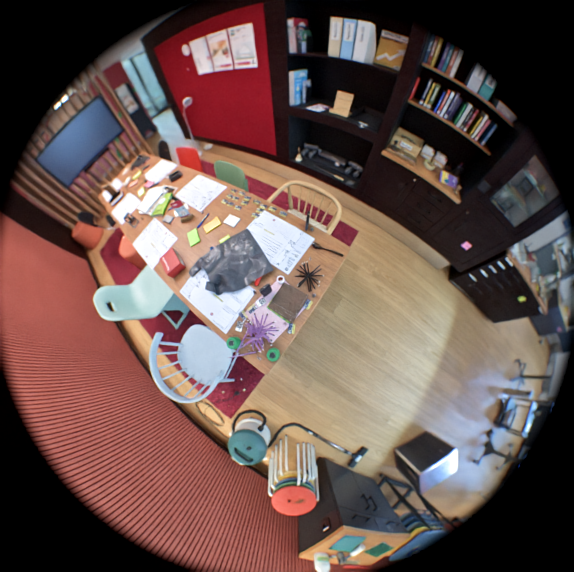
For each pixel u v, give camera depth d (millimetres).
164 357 1529
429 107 626
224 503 594
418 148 940
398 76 493
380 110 975
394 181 1198
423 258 1733
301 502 647
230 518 498
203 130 1915
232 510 566
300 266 936
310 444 1212
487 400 1124
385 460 1120
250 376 1453
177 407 1205
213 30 490
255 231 1033
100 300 884
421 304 1578
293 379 1445
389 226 1753
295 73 827
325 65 825
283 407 1370
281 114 1228
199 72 988
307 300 889
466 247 1112
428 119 795
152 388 1174
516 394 858
